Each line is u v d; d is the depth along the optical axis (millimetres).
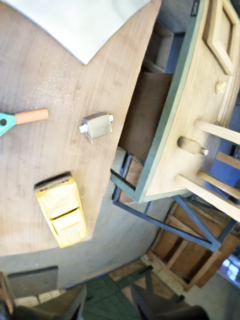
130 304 1841
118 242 2096
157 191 547
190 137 543
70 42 236
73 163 363
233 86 640
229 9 353
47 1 171
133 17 288
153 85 683
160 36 918
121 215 1859
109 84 335
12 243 334
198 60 410
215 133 465
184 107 453
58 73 263
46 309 59
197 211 2596
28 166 299
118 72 335
